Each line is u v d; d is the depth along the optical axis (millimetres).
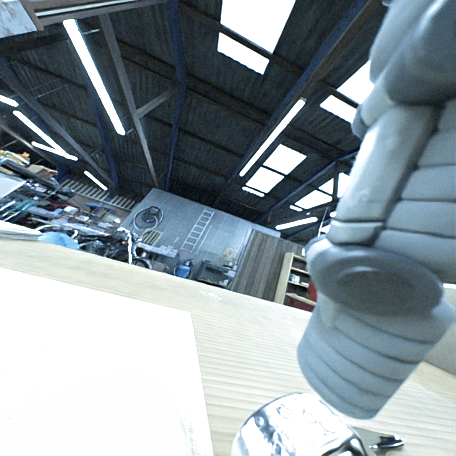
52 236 1811
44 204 3775
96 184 7521
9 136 5509
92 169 7053
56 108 4867
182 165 5835
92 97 4124
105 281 176
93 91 4050
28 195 3156
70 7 709
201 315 159
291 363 116
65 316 91
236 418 61
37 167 2974
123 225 4585
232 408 65
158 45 3054
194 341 104
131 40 3145
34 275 136
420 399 119
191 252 4864
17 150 5922
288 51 2452
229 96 3600
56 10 675
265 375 93
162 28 2730
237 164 5350
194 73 3417
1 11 560
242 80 3202
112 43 1774
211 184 6398
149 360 76
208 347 104
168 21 2366
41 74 4158
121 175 6901
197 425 53
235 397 70
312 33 2163
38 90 4554
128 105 2469
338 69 2450
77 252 293
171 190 7211
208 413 59
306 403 53
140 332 97
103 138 5159
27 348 63
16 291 102
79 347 71
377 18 1837
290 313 314
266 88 3173
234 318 180
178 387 66
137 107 4416
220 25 2339
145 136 5108
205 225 5353
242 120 4143
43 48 3684
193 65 3248
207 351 99
